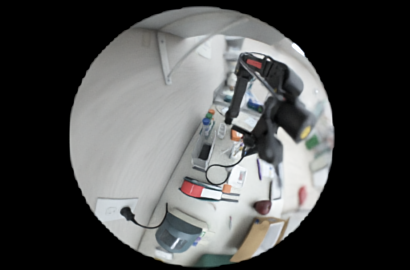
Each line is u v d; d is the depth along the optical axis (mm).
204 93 394
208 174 307
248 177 282
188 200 232
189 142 424
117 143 70
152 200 177
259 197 207
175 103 196
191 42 101
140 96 89
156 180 198
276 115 85
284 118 66
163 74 110
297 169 765
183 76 171
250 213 165
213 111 382
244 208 189
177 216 149
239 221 150
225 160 347
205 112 558
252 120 548
